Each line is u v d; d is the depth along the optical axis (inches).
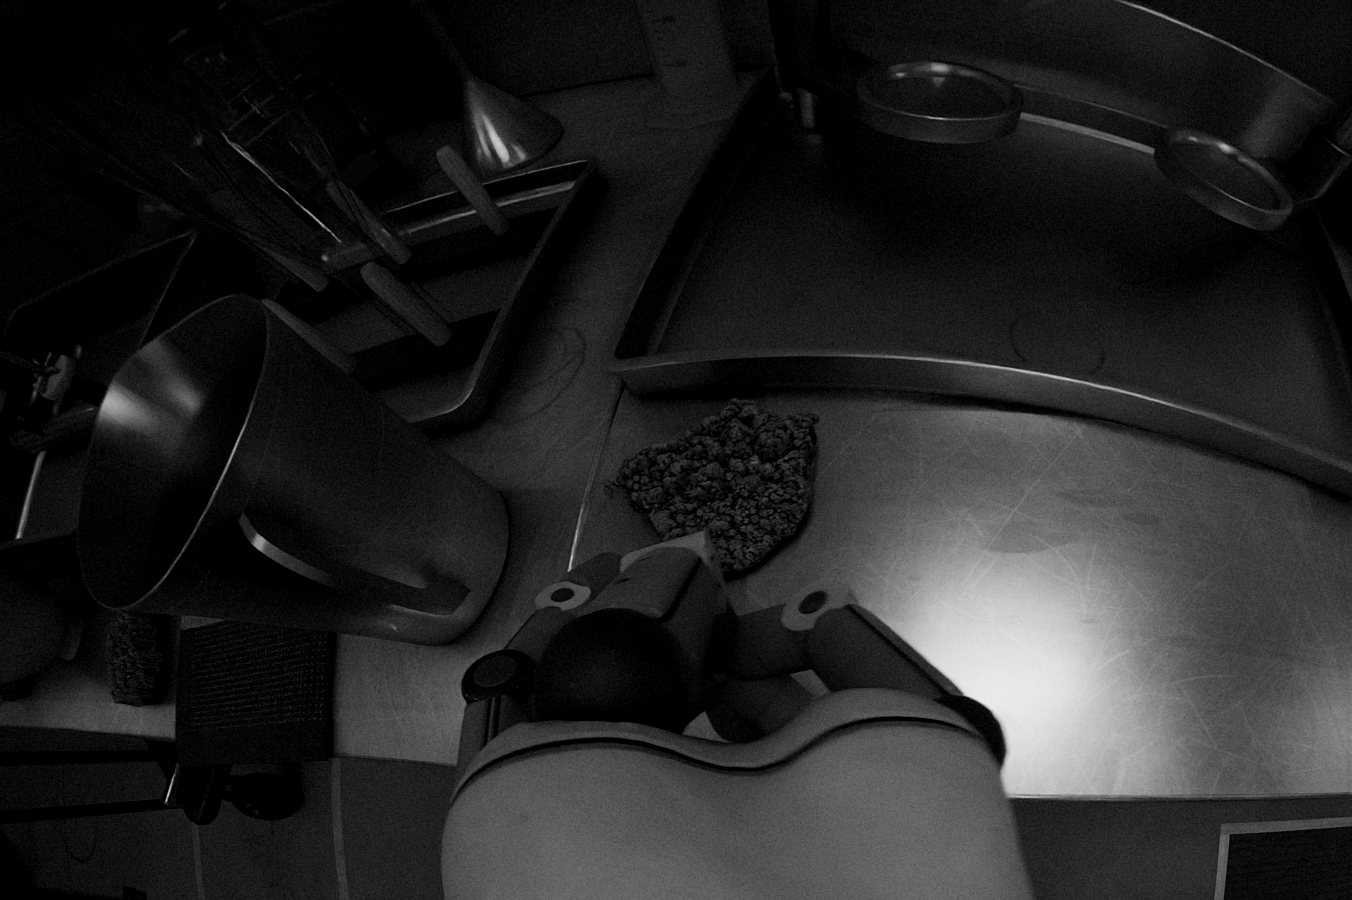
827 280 7.90
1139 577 9.29
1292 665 9.98
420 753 6.48
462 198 5.17
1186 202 9.65
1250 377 9.75
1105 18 6.31
